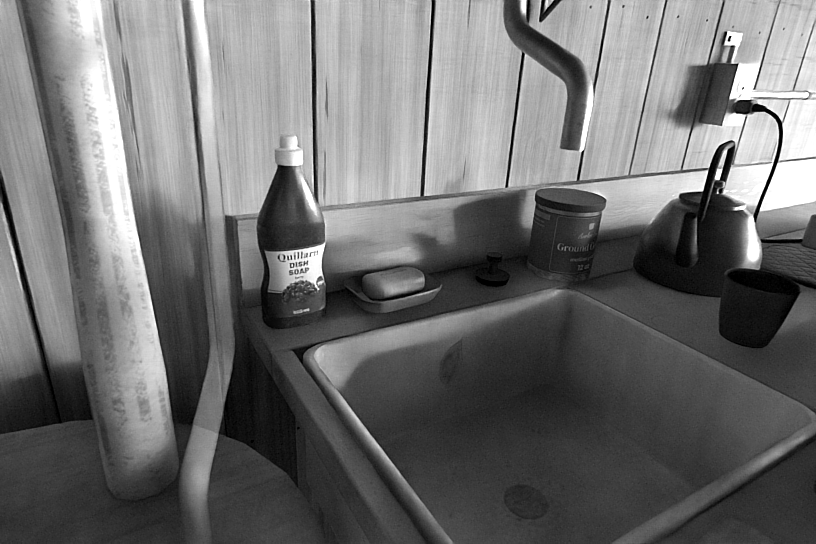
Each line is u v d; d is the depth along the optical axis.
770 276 0.657
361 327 0.640
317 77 0.634
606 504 0.614
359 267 0.736
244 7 0.567
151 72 0.545
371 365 0.637
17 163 0.515
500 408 0.773
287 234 0.579
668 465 0.670
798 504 0.410
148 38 0.533
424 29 0.682
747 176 1.180
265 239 0.579
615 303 0.740
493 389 0.774
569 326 0.782
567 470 0.662
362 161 0.704
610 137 0.936
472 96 0.756
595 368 0.751
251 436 0.771
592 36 0.831
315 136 0.661
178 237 0.617
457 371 0.720
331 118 0.661
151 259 0.611
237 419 0.748
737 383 0.578
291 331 0.622
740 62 1.053
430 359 0.685
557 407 0.782
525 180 0.868
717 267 0.759
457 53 0.719
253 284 0.663
